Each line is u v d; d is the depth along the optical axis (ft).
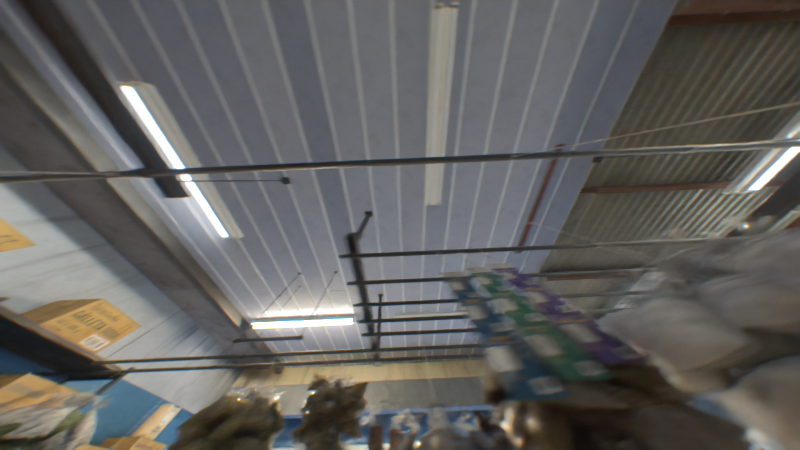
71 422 2.485
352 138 3.482
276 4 2.565
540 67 2.994
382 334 3.061
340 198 4.119
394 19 2.668
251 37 2.732
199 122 3.299
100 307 3.724
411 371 8.116
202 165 3.677
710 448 0.849
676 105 3.336
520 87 3.127
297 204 4.173
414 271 5.384
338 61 2.896
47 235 3.801
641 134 3.609
